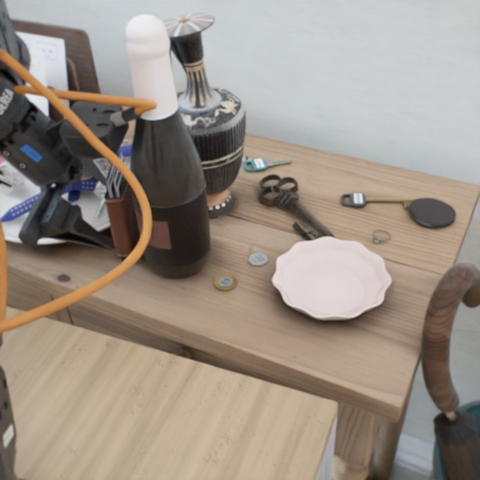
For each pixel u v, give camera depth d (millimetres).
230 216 721
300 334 583
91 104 558
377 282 611
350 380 542
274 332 586
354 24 730
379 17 712
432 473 883
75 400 499
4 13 518
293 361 560
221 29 813
